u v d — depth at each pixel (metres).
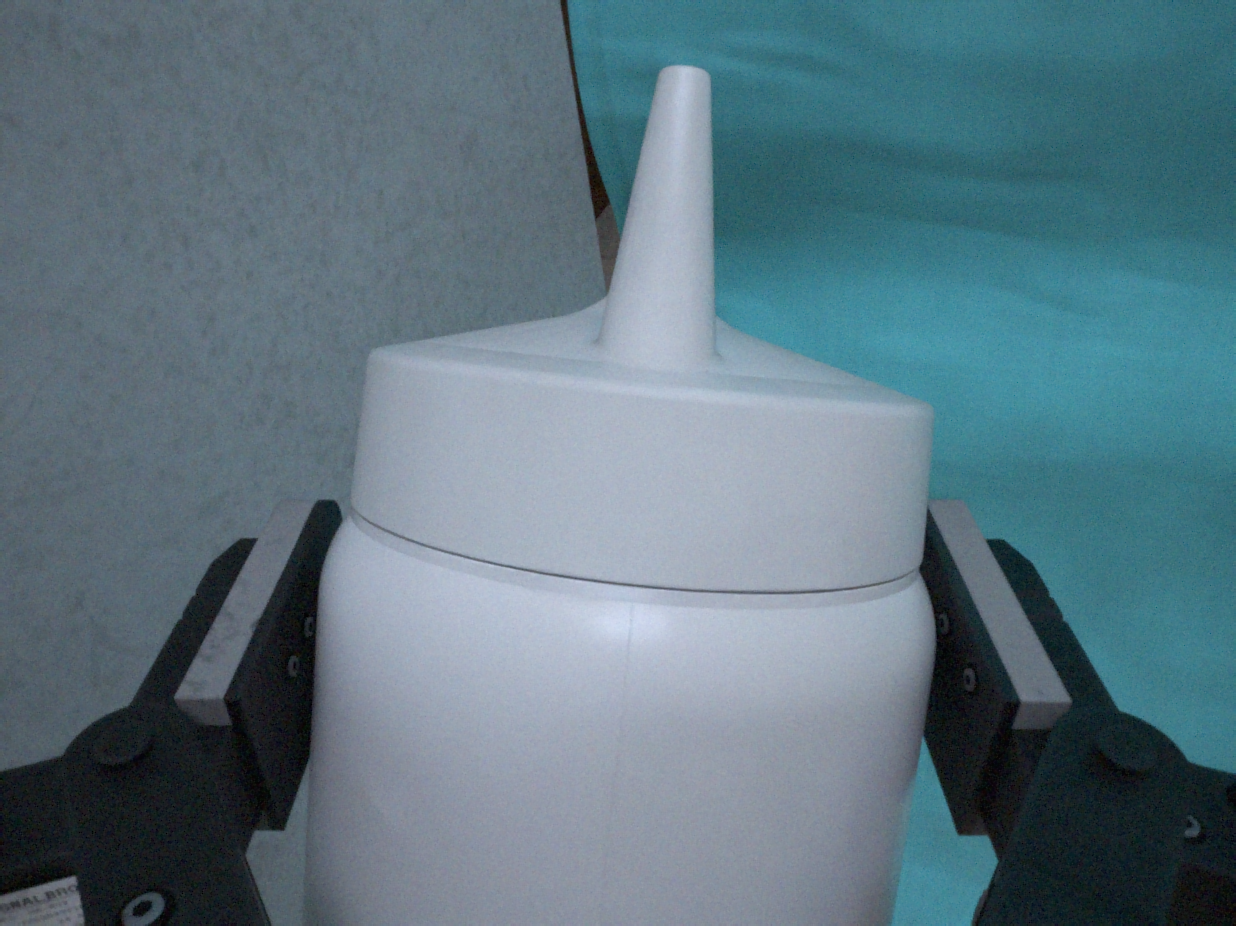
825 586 0.082
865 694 0.084
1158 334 0.321
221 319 0.186
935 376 0.357
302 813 0.232
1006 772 0.091
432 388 0.084
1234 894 0.078
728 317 0.382
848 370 0.369
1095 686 0.095
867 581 0.086
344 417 0.228
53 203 0.149
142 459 0.173
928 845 0.591
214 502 0.191
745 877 0.081
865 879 0.090
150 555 0.177
